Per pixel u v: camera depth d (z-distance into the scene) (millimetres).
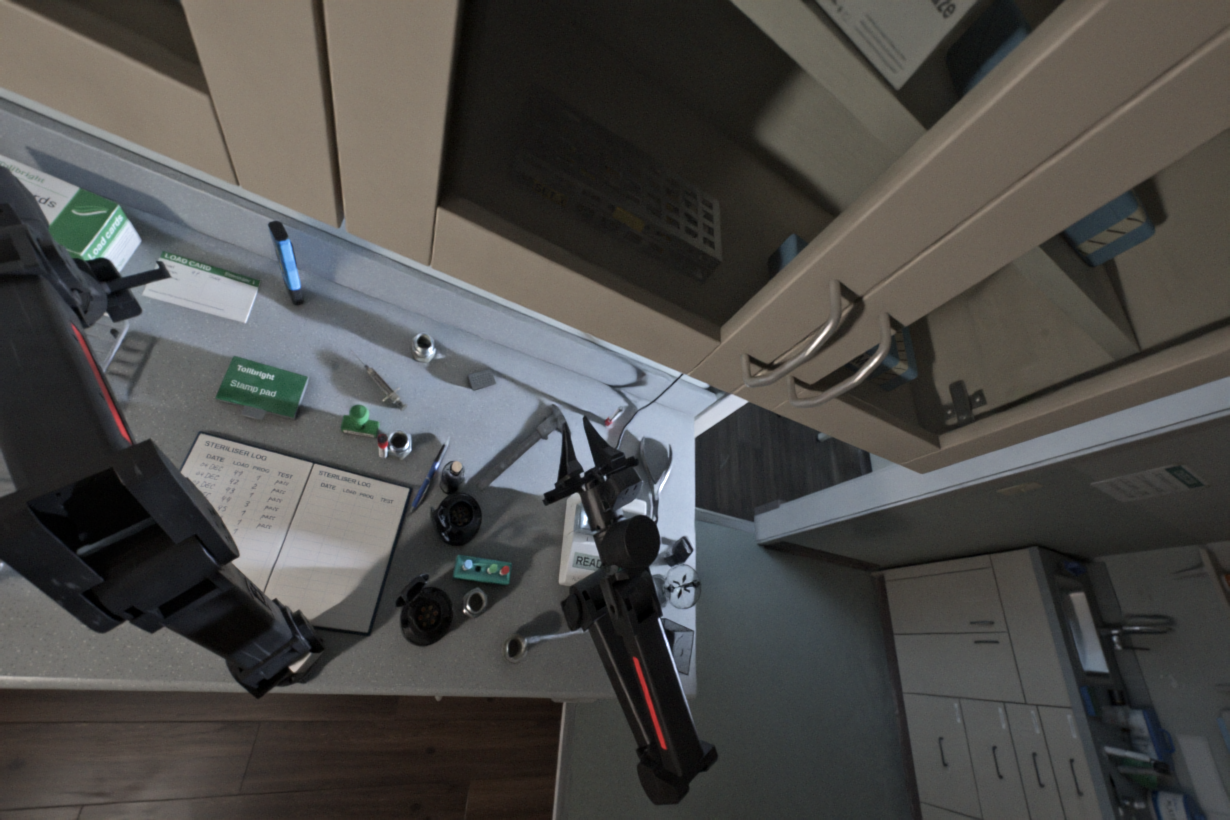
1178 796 1815
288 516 673
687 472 1112
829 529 2110
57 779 1029
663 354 391
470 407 876
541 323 901
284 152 248
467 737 1459
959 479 1534
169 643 577
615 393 1069
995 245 275
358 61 207
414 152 244
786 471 2679
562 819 1526
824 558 2601
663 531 1022
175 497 317
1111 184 238
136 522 327
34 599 531
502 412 907
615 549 609
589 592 751
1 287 332
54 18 202
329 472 716
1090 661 2110
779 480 2622
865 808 2222
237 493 650
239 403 676
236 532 637
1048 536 2015
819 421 480
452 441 838
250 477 663
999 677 2100
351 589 686
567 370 1018
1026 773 1947
